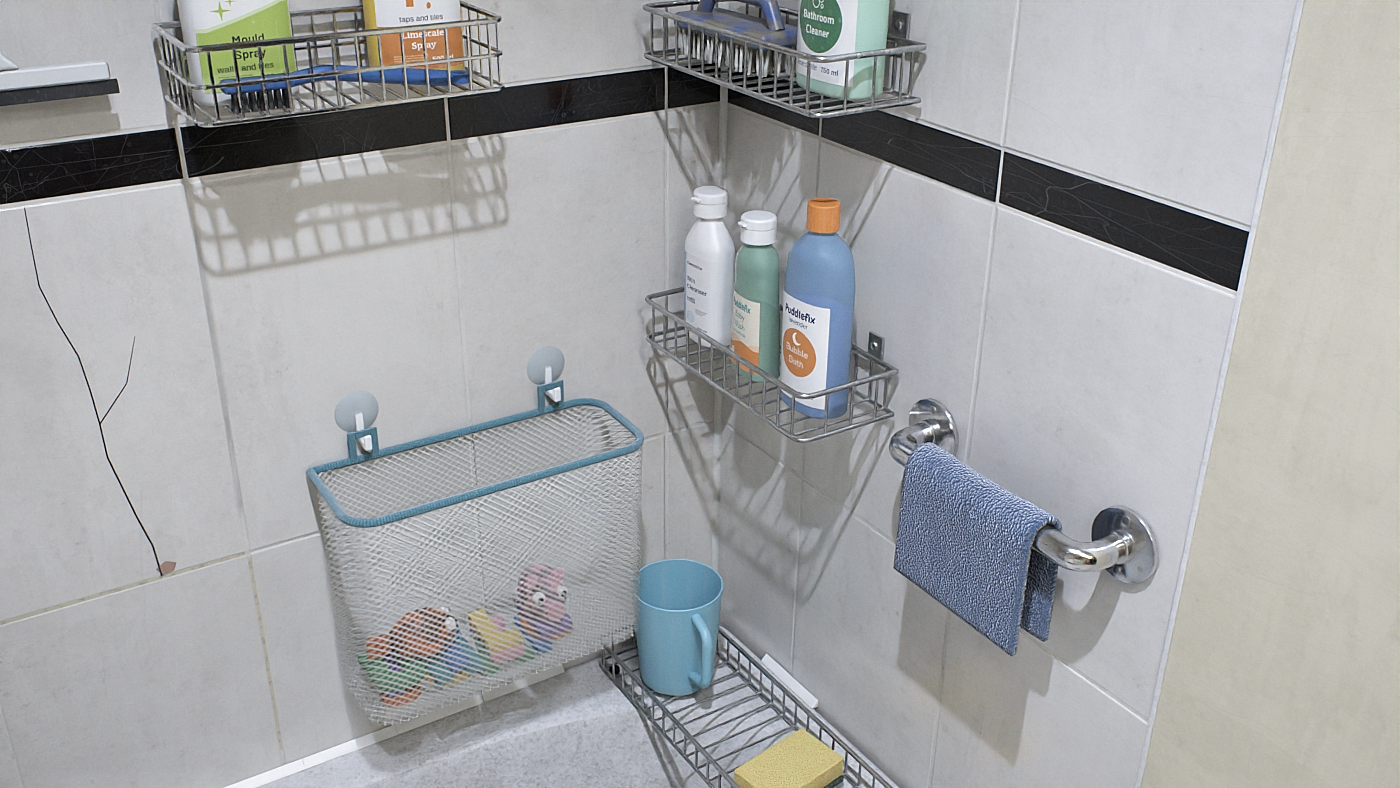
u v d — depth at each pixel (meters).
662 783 1.627
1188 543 1.048
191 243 1.207
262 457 1.328
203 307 1.236
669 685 1.589
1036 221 1.111
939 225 1.214
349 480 1.392
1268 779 1.036
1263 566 0.993
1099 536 1.123
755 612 1.682
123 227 1.170
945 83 1.164
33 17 1.069
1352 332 0.886
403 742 1.535
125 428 1.240
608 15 1.351
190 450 1.283
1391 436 0.880
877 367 1.344
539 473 1.356
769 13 1.241
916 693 1.420
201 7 1.058
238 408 1.294
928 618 1.370
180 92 1.081
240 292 1.251
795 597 1.590
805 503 1.520
